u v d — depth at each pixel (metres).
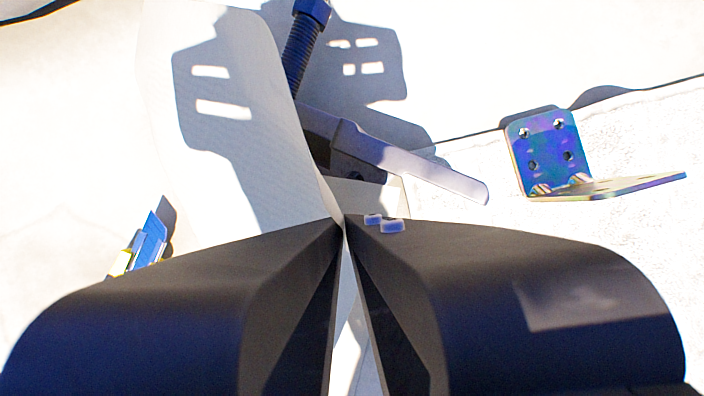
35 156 0.202
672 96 0.194
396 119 0.200
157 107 0.162
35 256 0.200
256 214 0.140
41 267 0.200
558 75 0.200
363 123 0.200
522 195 0.193
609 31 0.201
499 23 0.202
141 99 0.203
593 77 0.200
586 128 0.191
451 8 0.203
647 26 0.200
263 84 0.102
